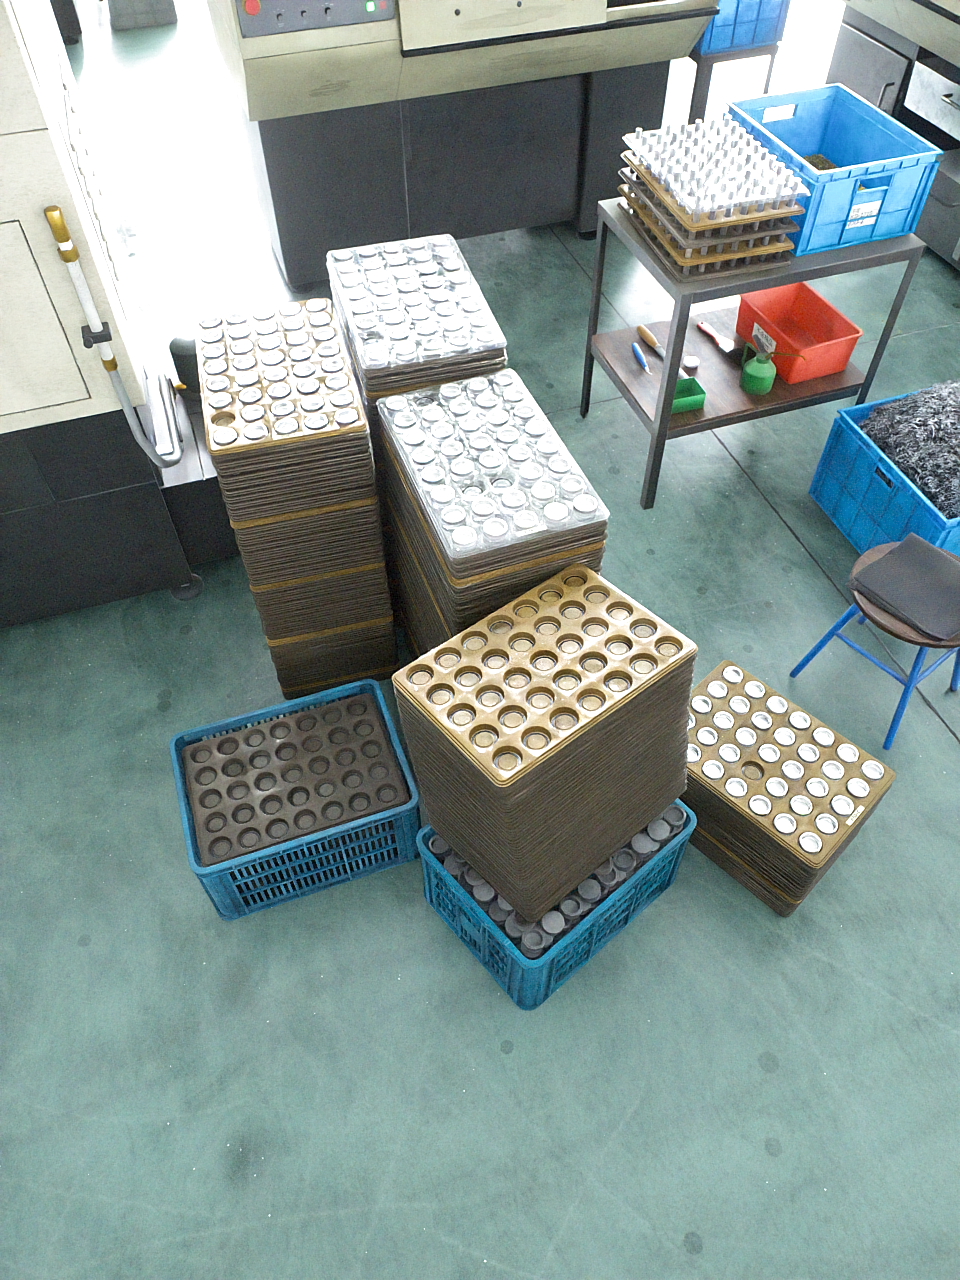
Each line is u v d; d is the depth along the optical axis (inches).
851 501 97.03
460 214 131.72
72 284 67.12
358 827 69.07
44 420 74.35
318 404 67.06
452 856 66.85
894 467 88.97
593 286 100.21
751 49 121.51
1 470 77.75
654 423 94.49
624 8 109.78
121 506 84.39
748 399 97.37
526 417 67.25
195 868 66.21
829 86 91.61
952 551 88.59
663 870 69.99
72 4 191.10
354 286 75.62
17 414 73.22
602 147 129.46
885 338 94.83
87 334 68.78
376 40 103.63
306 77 105.12
